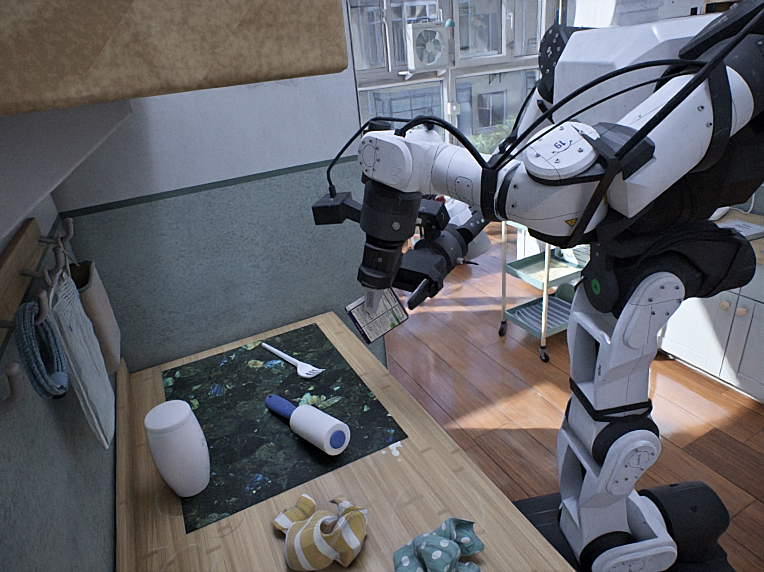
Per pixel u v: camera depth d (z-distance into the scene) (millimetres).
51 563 425
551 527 1343
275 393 953
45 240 660
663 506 1160
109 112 172
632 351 865
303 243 1156
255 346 1121
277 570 618
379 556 622
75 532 507
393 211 711
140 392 1001
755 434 1780
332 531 608
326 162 1113
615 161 463
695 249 814
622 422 953
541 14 4200
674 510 1151
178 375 1042
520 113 1116
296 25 86
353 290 1263
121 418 857
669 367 2185
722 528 1151
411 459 767
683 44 608
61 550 456
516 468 1757
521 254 3078
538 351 2400
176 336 1095
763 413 1869
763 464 1654
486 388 2183
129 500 709
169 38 78
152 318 1057
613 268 847
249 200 1064
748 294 1795
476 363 2361
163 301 1055
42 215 780
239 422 885
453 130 565
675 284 807
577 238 555
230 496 732
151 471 795
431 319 2786
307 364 1019
